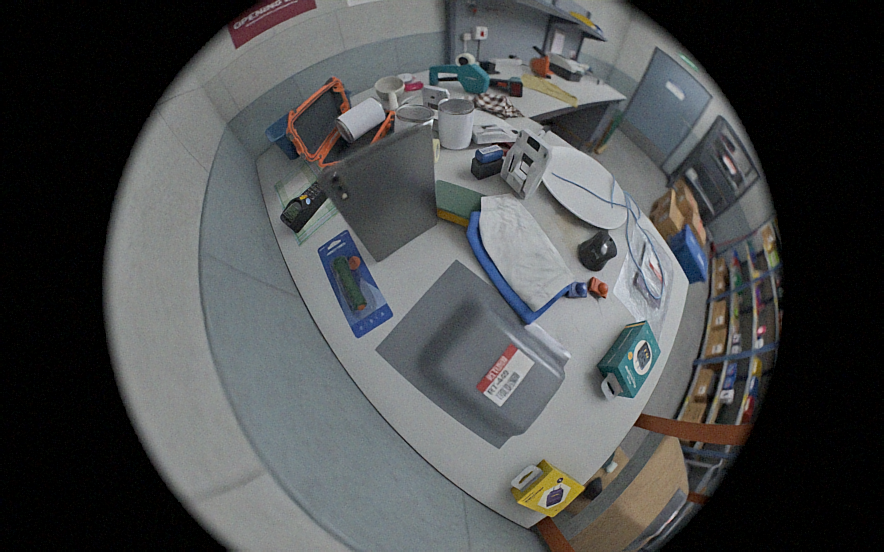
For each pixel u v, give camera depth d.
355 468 0.141
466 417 0.278
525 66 0.743
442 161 0.421
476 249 0.341
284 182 0.428
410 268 0.348
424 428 0.275
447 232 0.366
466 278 0.340
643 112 1.357
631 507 0.114
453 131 0.378
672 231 1.082
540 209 0.382
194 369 0.061
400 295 0.335
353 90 0.560
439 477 0.238
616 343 0.292
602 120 1.053
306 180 0.421
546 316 0.322
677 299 0.320
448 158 0.424
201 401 0.053
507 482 0.240
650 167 1.787
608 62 0.999
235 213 0.232
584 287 0.309
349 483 0.117
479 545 0.113
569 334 0.312
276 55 0.202
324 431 0.154
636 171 1.699
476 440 0.268
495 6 0.319
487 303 0.314
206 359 0.078
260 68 0.203
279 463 0.079
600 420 0.262
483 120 0.477
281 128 0.429
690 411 0.677
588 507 0.168
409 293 0.336
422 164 0.221
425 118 0.315
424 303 0.329
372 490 0.128
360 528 0.074
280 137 0.348
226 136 0.264
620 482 0.166
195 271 0.102
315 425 0.150
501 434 0.264
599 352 0.300
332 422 0.176
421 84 0.540
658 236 0.373
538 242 0.347
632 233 0.371
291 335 0.229
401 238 0.333
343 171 0.164
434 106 0.393
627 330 0.291
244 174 0.340
